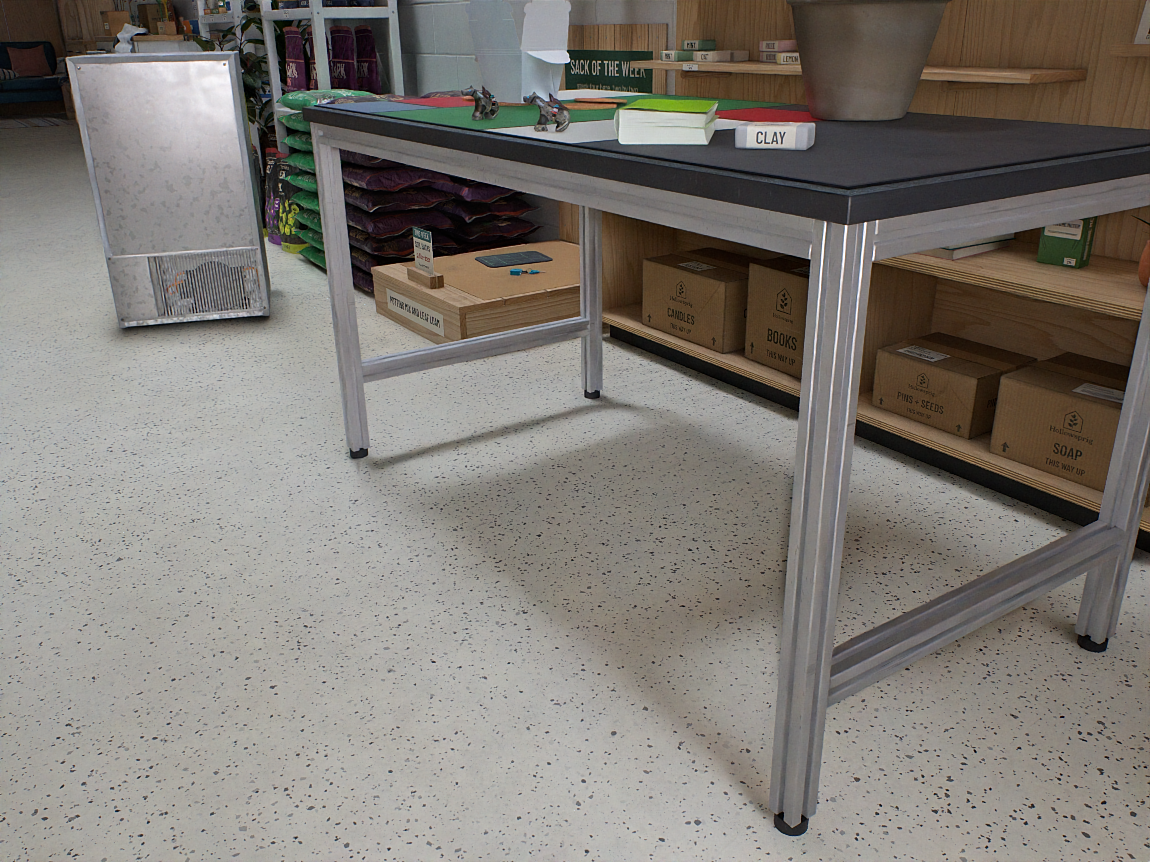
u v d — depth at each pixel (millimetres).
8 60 11640
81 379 2825
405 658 1550
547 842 1196
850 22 1407
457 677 1502
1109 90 1944
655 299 2852
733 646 1564
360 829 1220
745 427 2407
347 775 1309
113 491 2132
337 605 1695
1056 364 2017
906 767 1305
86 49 9306
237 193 3193
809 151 1157
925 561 1799
